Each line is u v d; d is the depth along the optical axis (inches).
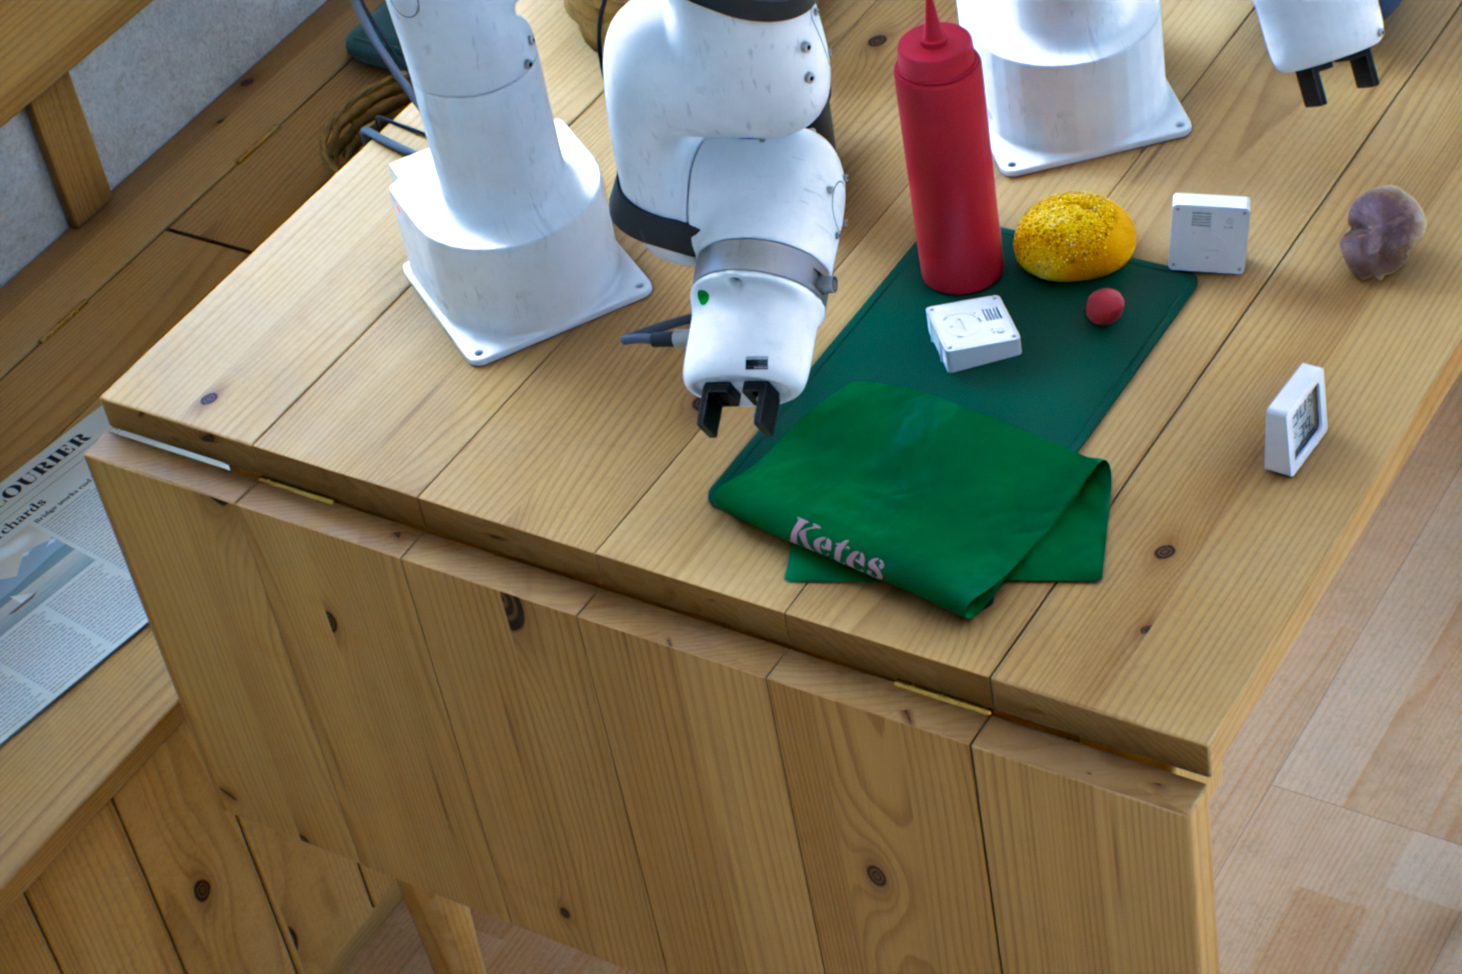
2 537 89.88
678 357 72.77
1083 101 75.22
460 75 69.88
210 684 79.38
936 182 70.57
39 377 96.01
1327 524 64.98
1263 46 79.06
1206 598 63.82
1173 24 80.47
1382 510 107.75
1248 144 75.87
